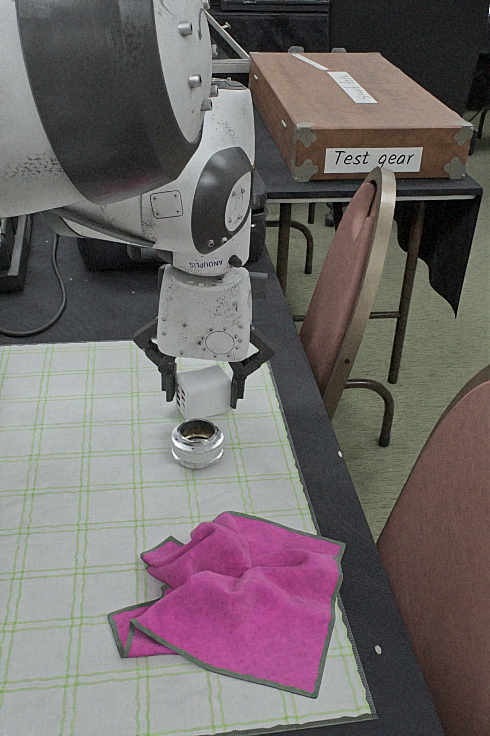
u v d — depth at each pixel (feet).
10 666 2.044
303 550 2.303
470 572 2.300
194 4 0.859
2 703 1.954
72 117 0.795
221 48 8.275
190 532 2.468
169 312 2.696
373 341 8.220
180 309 2.679
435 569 2.562
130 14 0.767
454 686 2.218
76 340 3.425
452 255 5.784
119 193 0.911
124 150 0.834
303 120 5.120
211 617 2.099
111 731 1.900
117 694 1.985
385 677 2.050
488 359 7.987
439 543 2.583
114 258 3.898
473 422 2.556
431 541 2.656
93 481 2.655
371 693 2.010
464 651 2.211
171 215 2.084
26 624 2.156
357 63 6.625
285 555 2.315
